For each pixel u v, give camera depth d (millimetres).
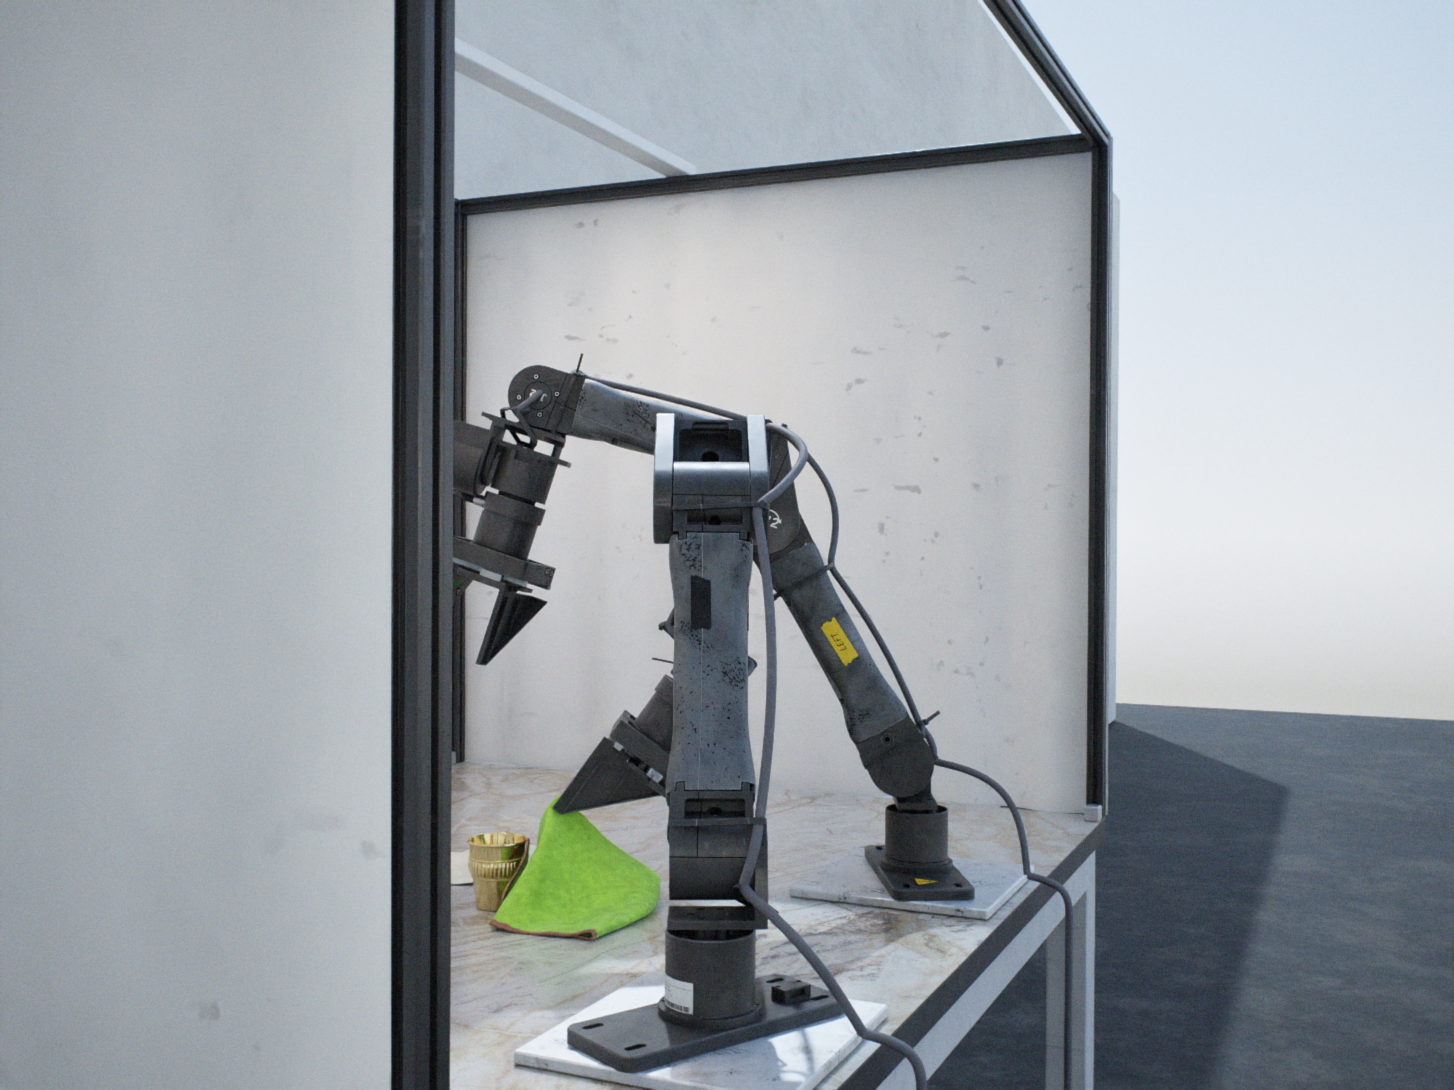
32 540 558
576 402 1381
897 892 1302
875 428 1874
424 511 499
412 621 498
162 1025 533
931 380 1843
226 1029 514
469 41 2425
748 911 974
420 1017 499
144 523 537
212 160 523
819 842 1587
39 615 557
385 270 481
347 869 487
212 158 523
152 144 534
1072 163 1765
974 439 1816
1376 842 5495
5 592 563
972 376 1817
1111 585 8811
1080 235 1762
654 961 1144
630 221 2018
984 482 1812
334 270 490
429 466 501
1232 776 6974
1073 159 1765
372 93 483
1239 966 3905
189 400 528
